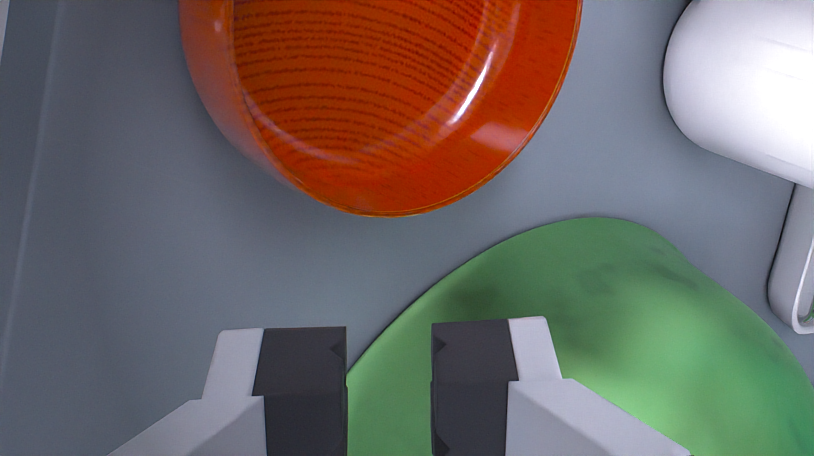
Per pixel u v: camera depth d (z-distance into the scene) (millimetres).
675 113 444
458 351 132
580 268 405
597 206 447
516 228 415
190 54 280
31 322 291
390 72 341
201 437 112
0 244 291
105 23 282
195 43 275
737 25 419
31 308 290
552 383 127
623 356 370
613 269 409
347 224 356
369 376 371
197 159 311
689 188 490
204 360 333
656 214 478
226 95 275
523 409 125
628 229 452
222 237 325
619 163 449
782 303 552
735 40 416
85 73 282
